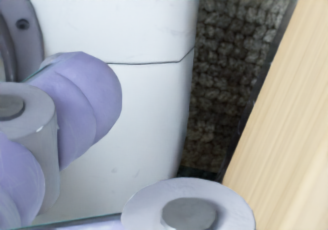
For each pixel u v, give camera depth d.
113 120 0.112
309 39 0.389
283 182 0.381
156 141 0.511
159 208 0.076
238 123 0.824
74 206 0.534
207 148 0.839
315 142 0.354
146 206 0.076
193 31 0.489
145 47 0.473
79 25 0.463
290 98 0.397
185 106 0.515
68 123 0.104
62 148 0.104
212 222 0.074
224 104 0.811
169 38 0.473
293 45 0.409
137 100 0.491
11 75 0.456
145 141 0.509
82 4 0.456
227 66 0.788
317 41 0.378
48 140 0.100
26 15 0.451
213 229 0.074
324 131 0.347
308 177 0.356
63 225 0.075
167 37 0.472
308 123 0.367
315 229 0.370
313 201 0.362
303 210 0.364
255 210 0.410
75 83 0.108
